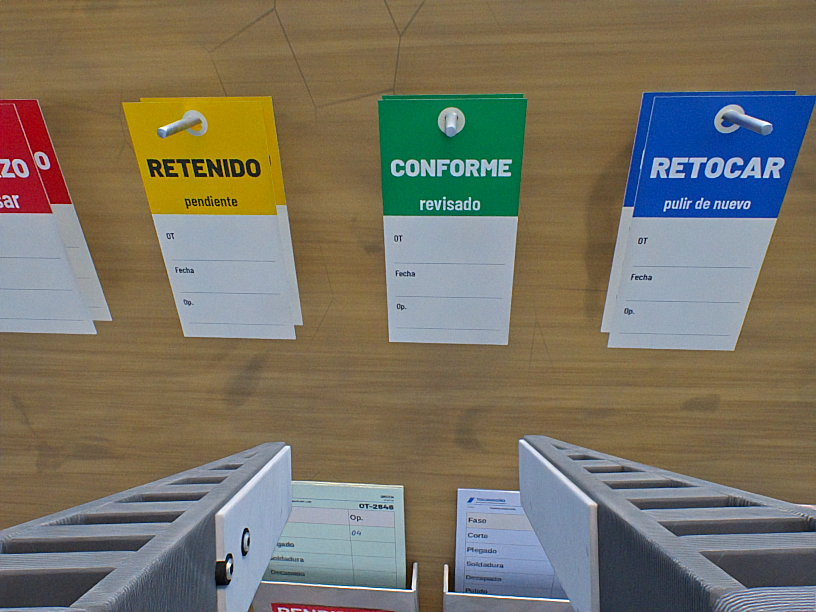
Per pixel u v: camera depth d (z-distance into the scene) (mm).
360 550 399
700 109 208
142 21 238
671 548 54
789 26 220
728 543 55
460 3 225
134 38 242
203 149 231
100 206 285
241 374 335
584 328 299
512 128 217
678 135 213
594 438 338
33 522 67
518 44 231
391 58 238
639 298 249
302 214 278
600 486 76
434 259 248
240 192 239
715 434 329
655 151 217
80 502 411
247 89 249
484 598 393
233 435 362
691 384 312
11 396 360
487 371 319
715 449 335
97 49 246
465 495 371
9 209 252
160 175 238
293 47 239
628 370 310
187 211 246
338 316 308
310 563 409
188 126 217
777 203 223
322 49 238
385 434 350
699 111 208
